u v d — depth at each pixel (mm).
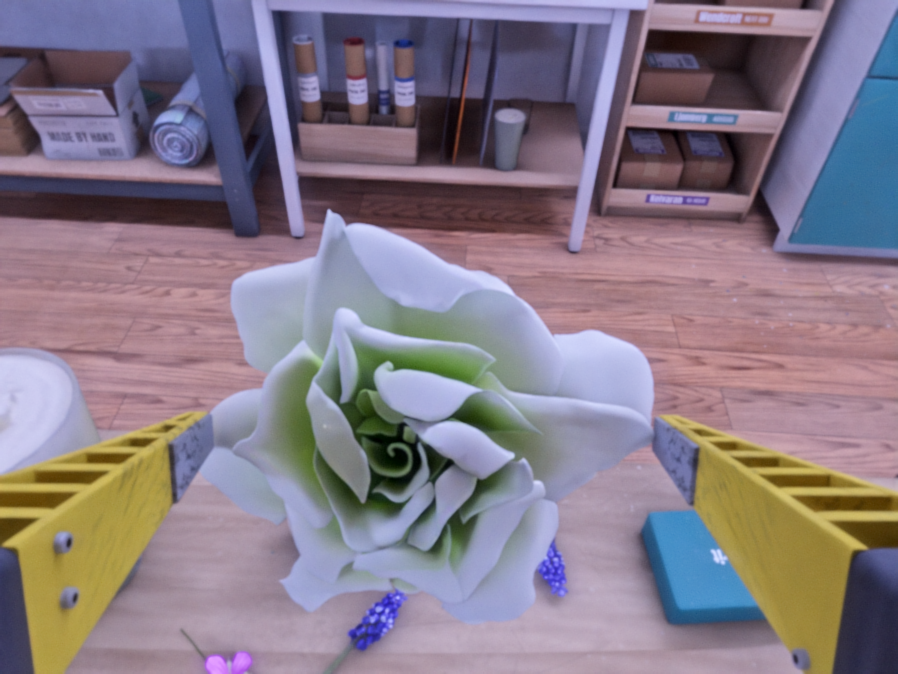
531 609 432
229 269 1992
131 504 106
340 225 133
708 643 419
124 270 1980
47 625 83
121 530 103
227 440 144
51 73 2132
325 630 420
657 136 2235
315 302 136
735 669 409
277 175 2355
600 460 137
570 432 134
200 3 1611
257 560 452
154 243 2072
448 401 117
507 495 120
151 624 421
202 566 448
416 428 118
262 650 411
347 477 118
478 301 132
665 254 2083
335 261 136
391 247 129
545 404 129
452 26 2242
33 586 80
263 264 2011
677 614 414
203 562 450
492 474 124
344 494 129
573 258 2060
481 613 138
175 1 2238
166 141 1949
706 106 2052
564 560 456
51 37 2349
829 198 1893
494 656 411
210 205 2220
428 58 2323
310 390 123
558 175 1983
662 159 2137
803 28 1762
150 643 413
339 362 125
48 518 85
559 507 485
